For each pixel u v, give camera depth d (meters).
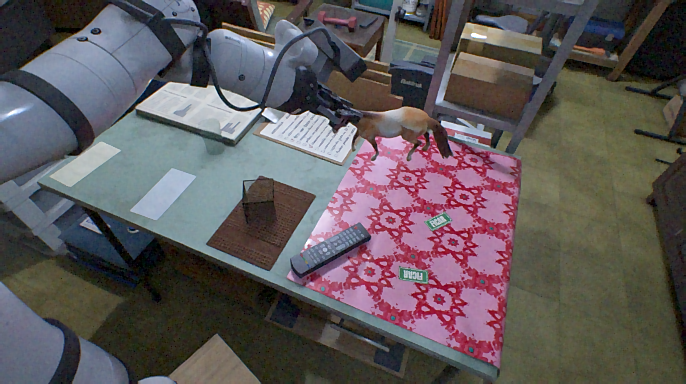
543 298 1.661
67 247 1.729
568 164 2.276
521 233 1.902
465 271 0.855
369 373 1.417
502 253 0.885
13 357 0.229
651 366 1.481
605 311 1.632
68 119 0.267
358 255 0.870
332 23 2.095
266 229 0.908
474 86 1.112
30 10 2.628
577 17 0.855
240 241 0.881
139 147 1.089
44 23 2.760
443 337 0.750
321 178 1.037
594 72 3.059
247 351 1.451
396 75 2.222
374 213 0.958
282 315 1.457
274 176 1.034
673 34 2.806
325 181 1.030
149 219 0.916
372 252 0.878
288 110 0.517
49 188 0.977
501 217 0.962
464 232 0.930
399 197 0.999
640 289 1.713
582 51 2.939
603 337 1.552
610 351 1.514
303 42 0.451
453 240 0.912
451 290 0.821
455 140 1.176
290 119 1.204
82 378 0.295
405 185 1.031
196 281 1.642
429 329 0.759
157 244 1.759
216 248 0.866
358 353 1.376
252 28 1.888
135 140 1.109
